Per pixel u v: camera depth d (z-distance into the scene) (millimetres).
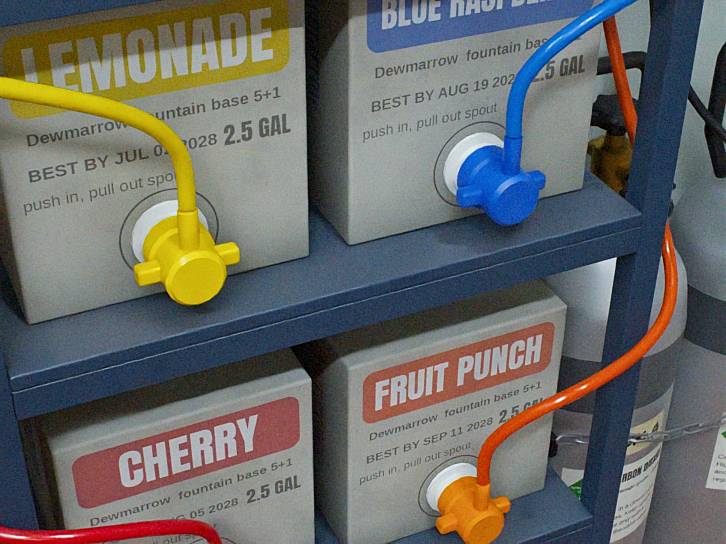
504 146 823
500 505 1036
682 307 1260
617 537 1392
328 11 804
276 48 762
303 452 960
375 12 780
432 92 832
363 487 1012
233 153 789
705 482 1464
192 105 758
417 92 827
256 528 982
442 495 1037
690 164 1489
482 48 831
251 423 920
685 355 1392
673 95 866
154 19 717
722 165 1329
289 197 826
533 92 871
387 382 960
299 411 935
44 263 770
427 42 809
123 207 774
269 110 784
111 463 881
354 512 1024
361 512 1028
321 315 830
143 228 785
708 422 1316
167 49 731
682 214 1363
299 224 842
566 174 927
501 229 895
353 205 854
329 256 863
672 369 1292
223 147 783
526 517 1094
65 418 882
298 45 768
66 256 775
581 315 1217
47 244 764
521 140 818
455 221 903
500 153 851
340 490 1027
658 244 942
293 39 764
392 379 961
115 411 889
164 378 799
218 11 732
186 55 738
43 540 800
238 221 818
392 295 849
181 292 756
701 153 1488
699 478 1464
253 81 768
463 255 865
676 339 1266
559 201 929
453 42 818
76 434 868
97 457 872
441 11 801
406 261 858
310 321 828
